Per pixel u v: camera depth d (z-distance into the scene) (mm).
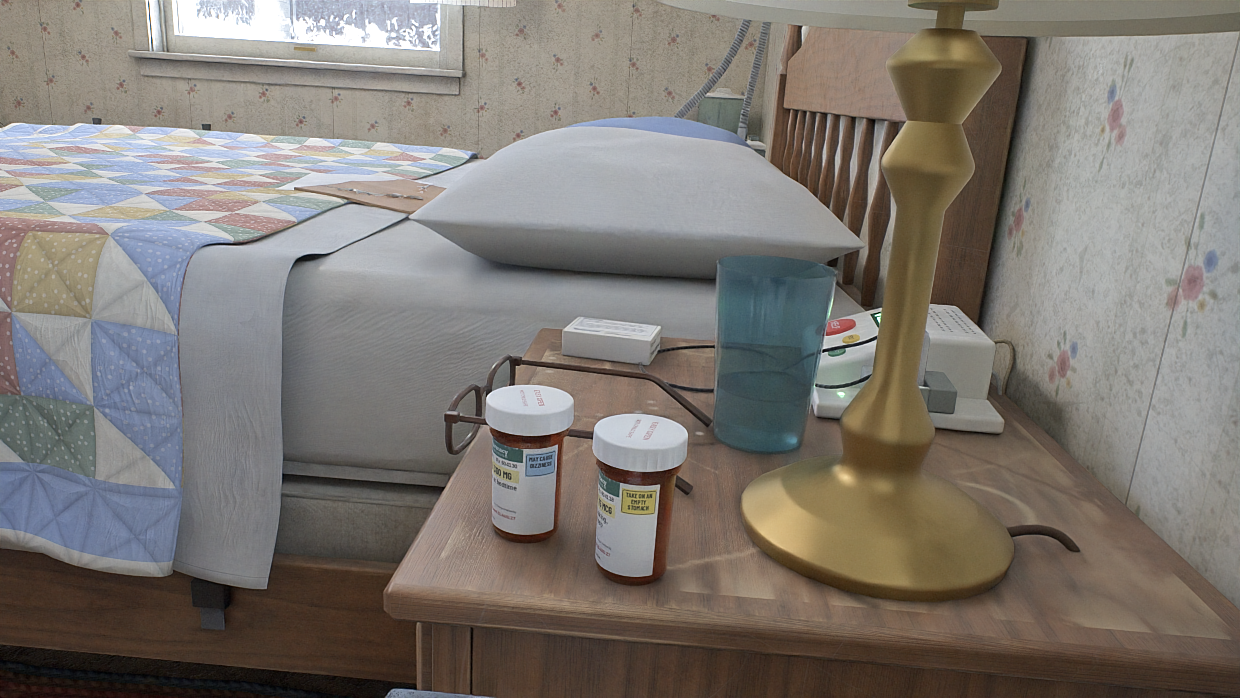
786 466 494
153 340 873
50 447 903
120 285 870
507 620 389
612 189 919
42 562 970
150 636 987
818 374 669
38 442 906
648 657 407
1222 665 375
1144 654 377
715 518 472
